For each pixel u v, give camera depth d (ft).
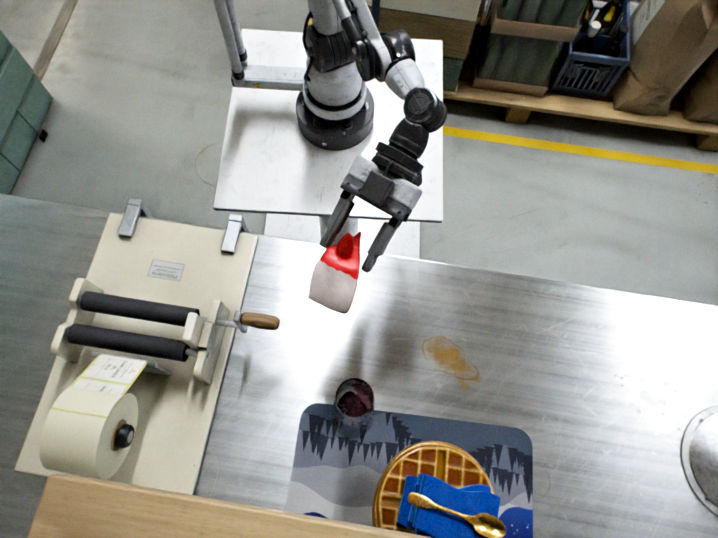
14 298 3.176
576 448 2.941
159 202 6.568
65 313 3.150
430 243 6.450
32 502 2.793
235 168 3.572
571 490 2.865
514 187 6.746
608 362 3.114
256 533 1.165
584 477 2.890
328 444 2.914
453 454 2.680
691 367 3.114
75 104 7.046
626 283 6.319
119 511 1.175
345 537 1.165
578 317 3.206
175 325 3.084
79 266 3.255
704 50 5.702
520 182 6.773
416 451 2.678
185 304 3.130
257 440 2.921
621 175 6.838
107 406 2.419
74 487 1.190
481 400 3.021
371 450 2.908
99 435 2.345
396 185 2.328
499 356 3.112
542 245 6.470
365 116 3.562
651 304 3.245
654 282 6.331
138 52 7.370
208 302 3.137
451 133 7.011
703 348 3.156
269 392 3.013
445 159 6.871
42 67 7.231
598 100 7.245
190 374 2.987
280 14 7.664
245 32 3.982
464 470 2.651
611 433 2.974
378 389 3.031
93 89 7.137
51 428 2.352
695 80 6.477
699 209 6.687
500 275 3.291
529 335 3.161
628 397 3.045
